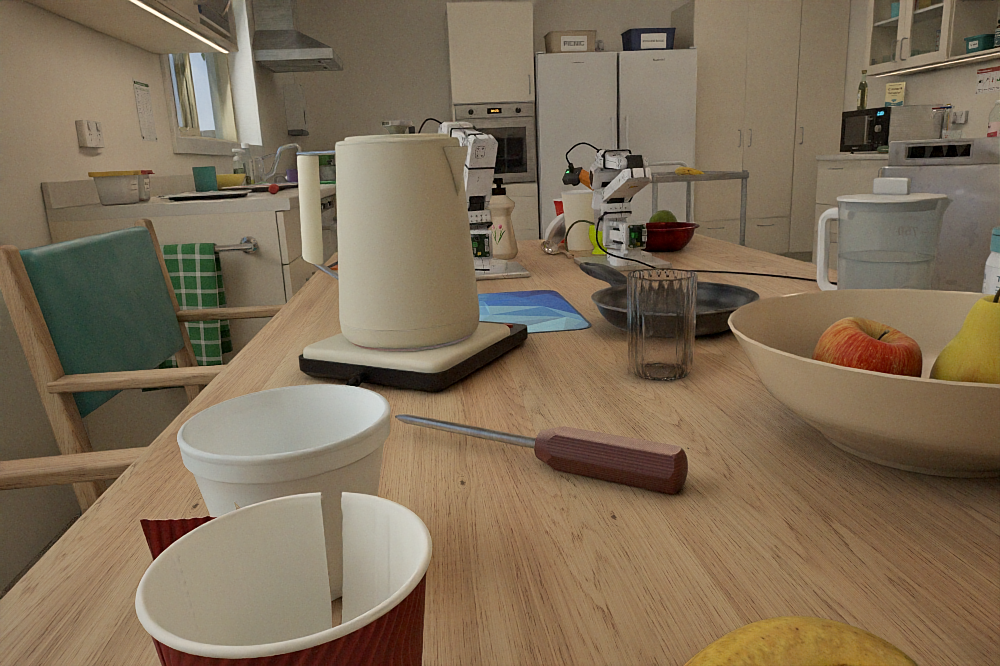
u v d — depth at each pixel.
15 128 1.721
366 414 0.396
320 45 4.298
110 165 2.231
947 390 0.385
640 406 0.612
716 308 0.926
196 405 0.668
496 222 1.524
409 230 0.674
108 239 1.360
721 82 5.521
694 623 0.328
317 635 0.184
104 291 1.288
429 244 0.683
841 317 0.626
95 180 1.871
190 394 1.653
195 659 0.186
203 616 0.239
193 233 1.877
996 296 0.488
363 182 0.671
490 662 0.309
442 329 0.701
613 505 0.442
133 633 0.340
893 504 0.427
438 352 0.694
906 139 4.518
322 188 2.551
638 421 0.578
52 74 1.913
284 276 1.929
